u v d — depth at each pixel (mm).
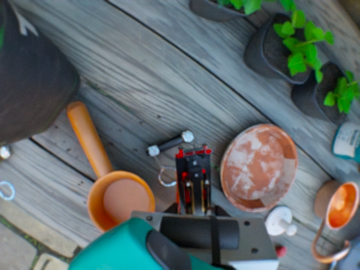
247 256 173
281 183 396
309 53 268
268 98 386
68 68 237
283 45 298
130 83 334
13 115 150
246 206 372
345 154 397
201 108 362
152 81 341
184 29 341
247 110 379
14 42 102
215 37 353
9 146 298
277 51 297
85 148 296
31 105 173
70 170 328
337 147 413
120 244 109
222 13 299
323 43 403
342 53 387
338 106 333
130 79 333
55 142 319
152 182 358
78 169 331
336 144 417
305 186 428
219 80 377
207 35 350
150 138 350
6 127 152
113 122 335
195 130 363
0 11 83
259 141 383
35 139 311
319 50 402
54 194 326
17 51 107
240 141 375
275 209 408
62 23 299
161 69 341
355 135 378
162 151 342
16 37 104
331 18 329
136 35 327
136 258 107
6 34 91
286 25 268
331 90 326
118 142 340
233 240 182
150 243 113
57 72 192
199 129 365
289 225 375
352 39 334
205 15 330
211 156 374
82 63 315
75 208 335
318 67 247
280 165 398
